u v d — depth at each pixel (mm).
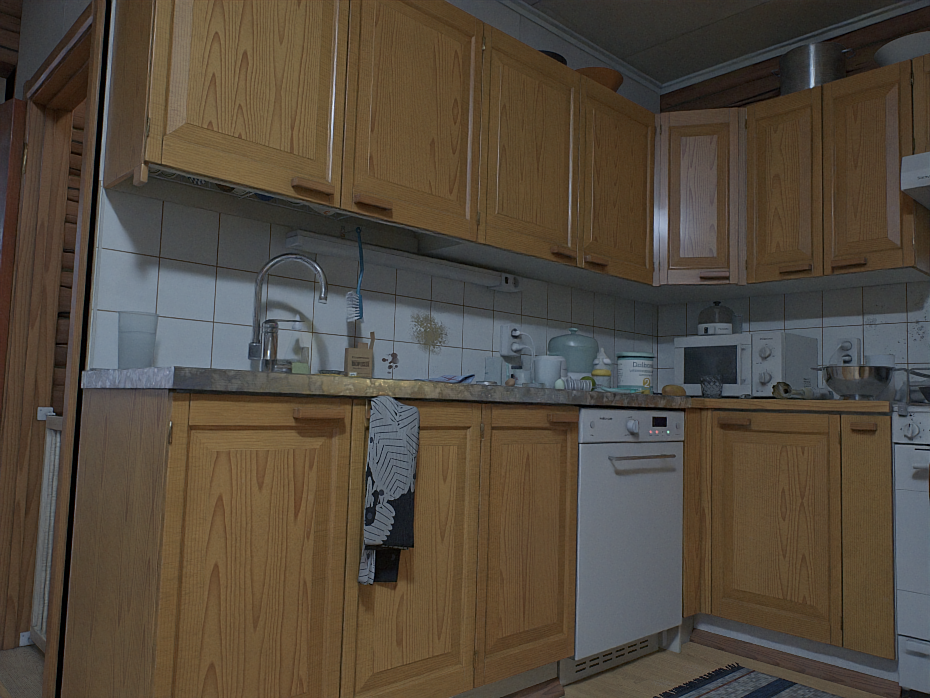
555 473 2099
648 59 3326
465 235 2244
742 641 2563
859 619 2239
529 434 2037
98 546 1590
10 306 2426
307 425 1546
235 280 2036
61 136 2542
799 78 2823
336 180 1928
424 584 1750
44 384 2478
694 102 3467
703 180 2941
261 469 1471
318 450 1565
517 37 2890
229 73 1732
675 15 2951
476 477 1882
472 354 2657
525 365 2852
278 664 1481
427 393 1752
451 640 1806
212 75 1702
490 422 1924
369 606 1643
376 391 1649
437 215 2168
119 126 1738
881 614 2196
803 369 2802
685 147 2970
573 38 3126
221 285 2007
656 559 2437
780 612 2418
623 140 2854
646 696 2153
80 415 1789
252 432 1468
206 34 1696
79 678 1615
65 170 2547
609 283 2940
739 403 2554
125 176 1702
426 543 1759
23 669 2204
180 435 1361
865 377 2349
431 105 2169
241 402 1445
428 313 2519
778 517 2445
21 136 2461
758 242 2850
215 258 1998
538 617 2026
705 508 2638
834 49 2794
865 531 2246
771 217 2812
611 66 3318
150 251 1879
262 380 1457
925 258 2522
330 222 2237
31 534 2435
